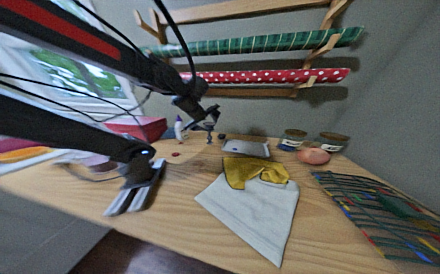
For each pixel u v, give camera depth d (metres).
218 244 0.156
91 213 0.193
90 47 0.114
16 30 0.087
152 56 0.159
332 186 0.244
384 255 0.138
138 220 0.184
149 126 0.439
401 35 0.292
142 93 0.599
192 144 0.473
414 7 0.263
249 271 0.133
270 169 0.279
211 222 0.183
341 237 0.167
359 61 0.339
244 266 0.137
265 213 0.195
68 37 0.102
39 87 0.826
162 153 0.395
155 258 0.527
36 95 0.128
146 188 0.229
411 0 0.259
